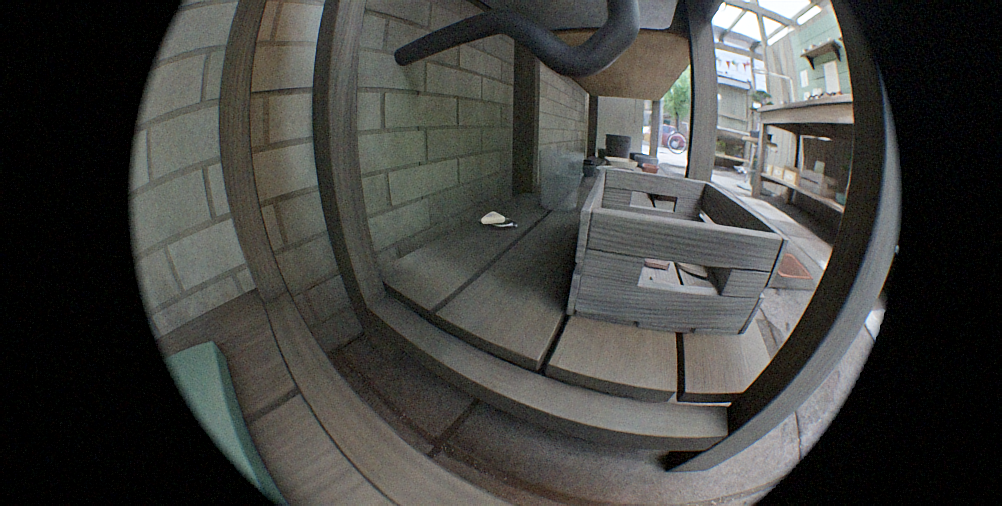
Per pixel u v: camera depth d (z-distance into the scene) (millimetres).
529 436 212
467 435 209
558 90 1224
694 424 100
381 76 345
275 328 114
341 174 222
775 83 1370
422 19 382
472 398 274
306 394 76
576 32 586
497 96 701
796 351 54
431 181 514
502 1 399
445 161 545
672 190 411
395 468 54
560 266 354
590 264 225
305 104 236
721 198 300
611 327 225
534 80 651
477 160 662
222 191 135
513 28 251
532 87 660
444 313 248
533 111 679
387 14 309
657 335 202
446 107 513
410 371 306
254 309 120
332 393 87
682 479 86
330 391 87
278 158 214
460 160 595
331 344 296
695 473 85
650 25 417
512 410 173
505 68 712
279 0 128
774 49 1181
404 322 250
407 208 461
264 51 146
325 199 242
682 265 304
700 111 461
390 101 377
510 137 816
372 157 368
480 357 213
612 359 183
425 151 488
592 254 221
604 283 223
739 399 91
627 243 204
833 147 571
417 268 334
